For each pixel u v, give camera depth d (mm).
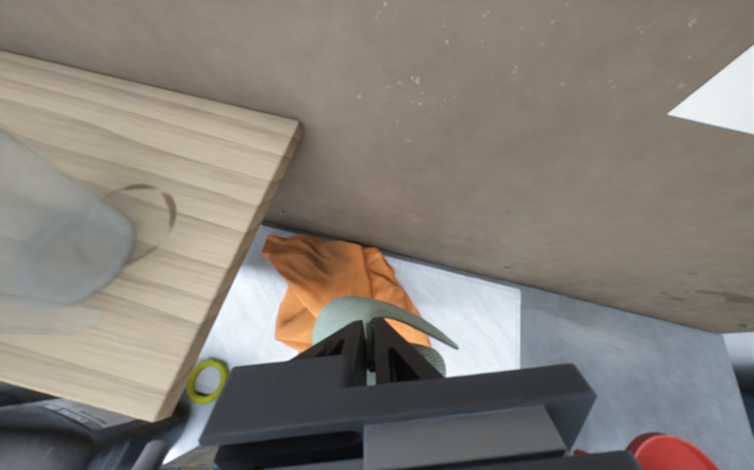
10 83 259
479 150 250
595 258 373
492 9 155
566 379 61
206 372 420
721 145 194
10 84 259
